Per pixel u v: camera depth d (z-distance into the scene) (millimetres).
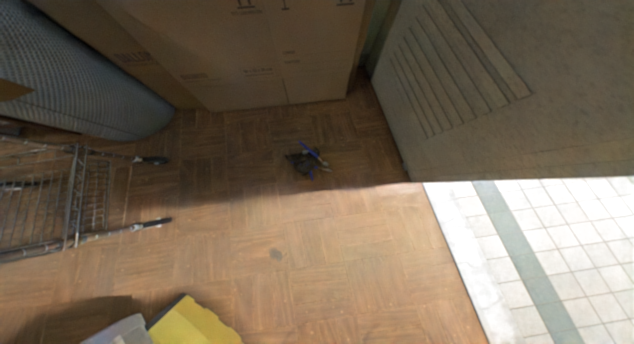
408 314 495
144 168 636
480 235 565
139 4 364
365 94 752
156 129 676
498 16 277
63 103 436
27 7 369
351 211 588
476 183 623
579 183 624
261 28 437
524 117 271
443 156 448
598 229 573
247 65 531
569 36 213
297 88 647
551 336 480
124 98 532
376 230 569
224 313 494
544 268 535
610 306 503
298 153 658
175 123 699
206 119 706
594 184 624
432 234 565
